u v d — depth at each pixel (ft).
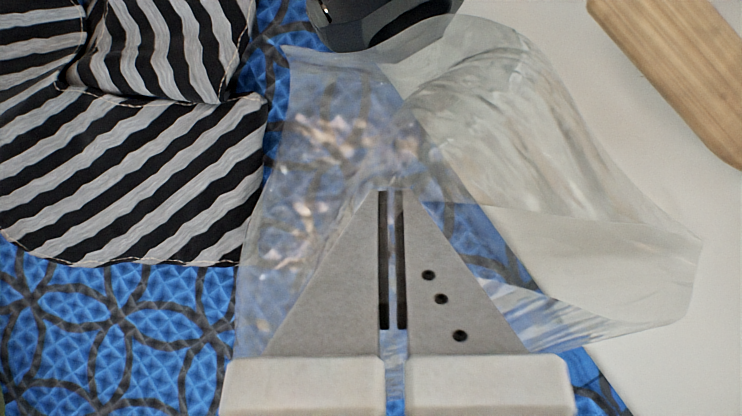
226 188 0.987
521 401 0.373
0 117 1.060
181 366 1.036
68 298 1.069
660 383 0.932
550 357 0.391
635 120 0.946
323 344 0.412
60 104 1.016
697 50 0.811
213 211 0.993
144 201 1.033
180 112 1.030
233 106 0.995
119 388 1.051
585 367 0.939
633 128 0.946
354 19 0.751
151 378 1.043
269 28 1.026
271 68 1.024
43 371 1.073
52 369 1.071
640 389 0.936
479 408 0.372
